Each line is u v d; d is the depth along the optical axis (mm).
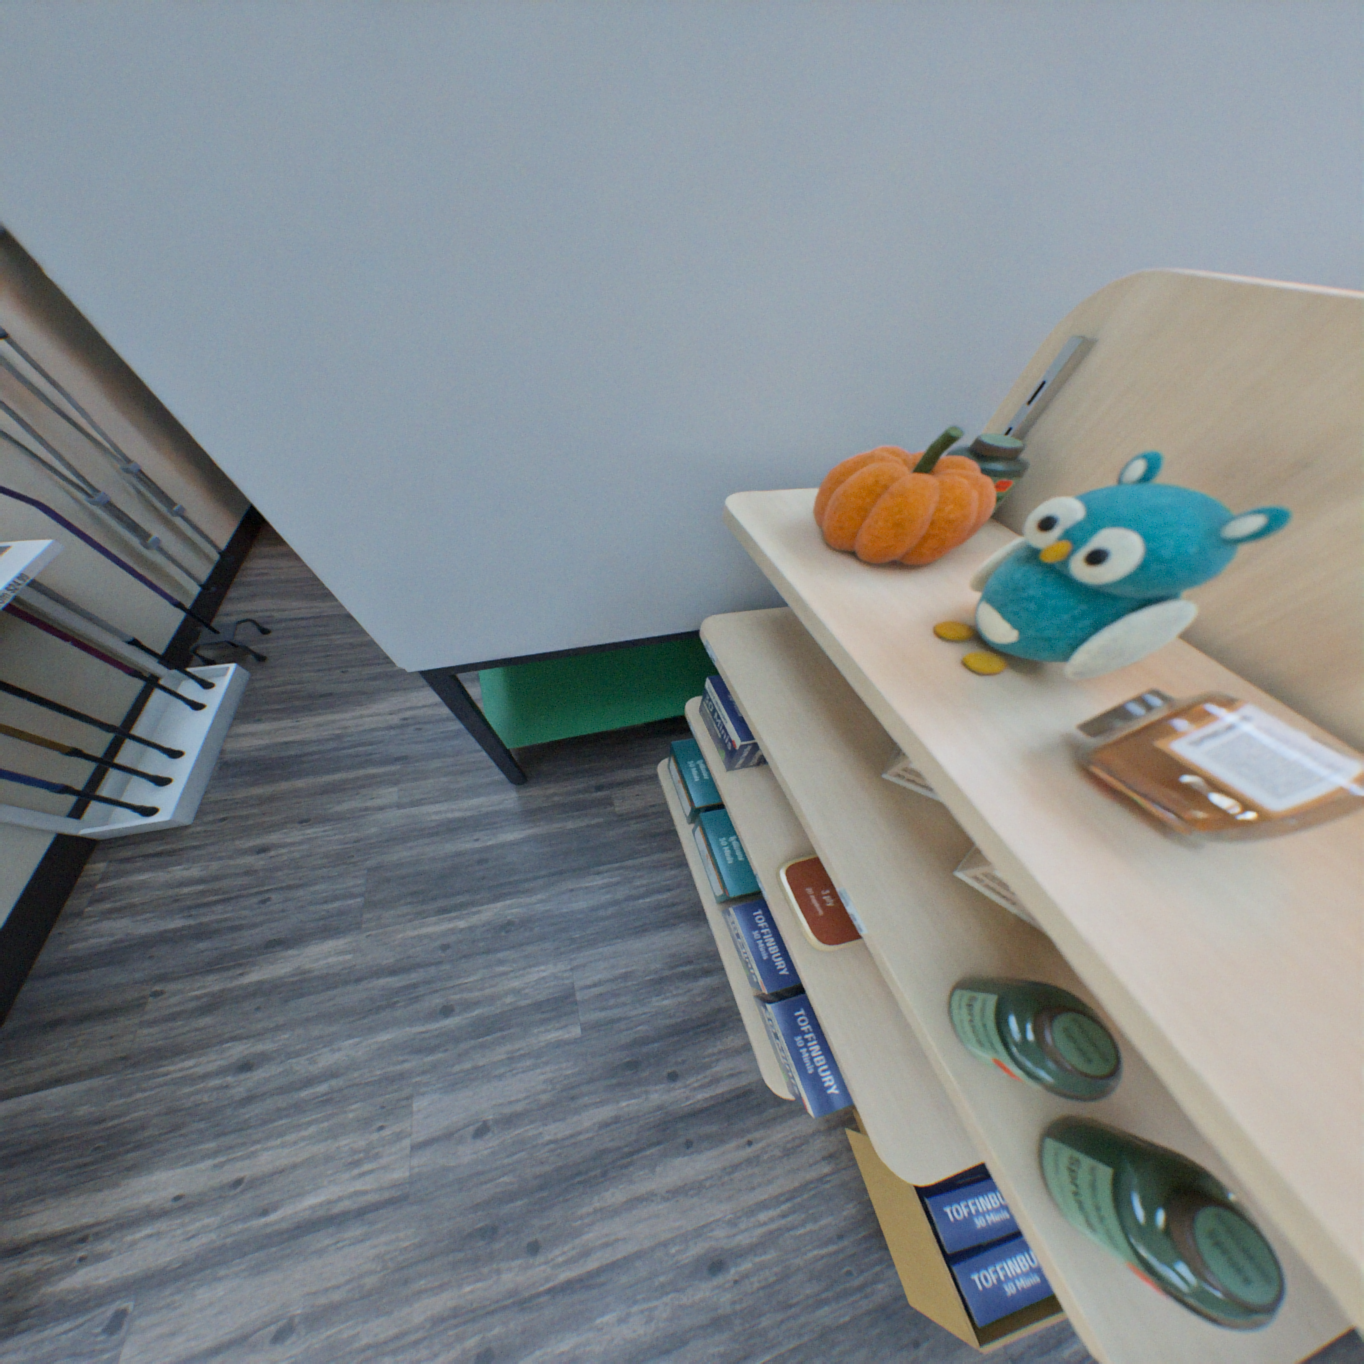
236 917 1066
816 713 612
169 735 1368
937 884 466
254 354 354
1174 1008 205
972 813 274
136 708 1347
